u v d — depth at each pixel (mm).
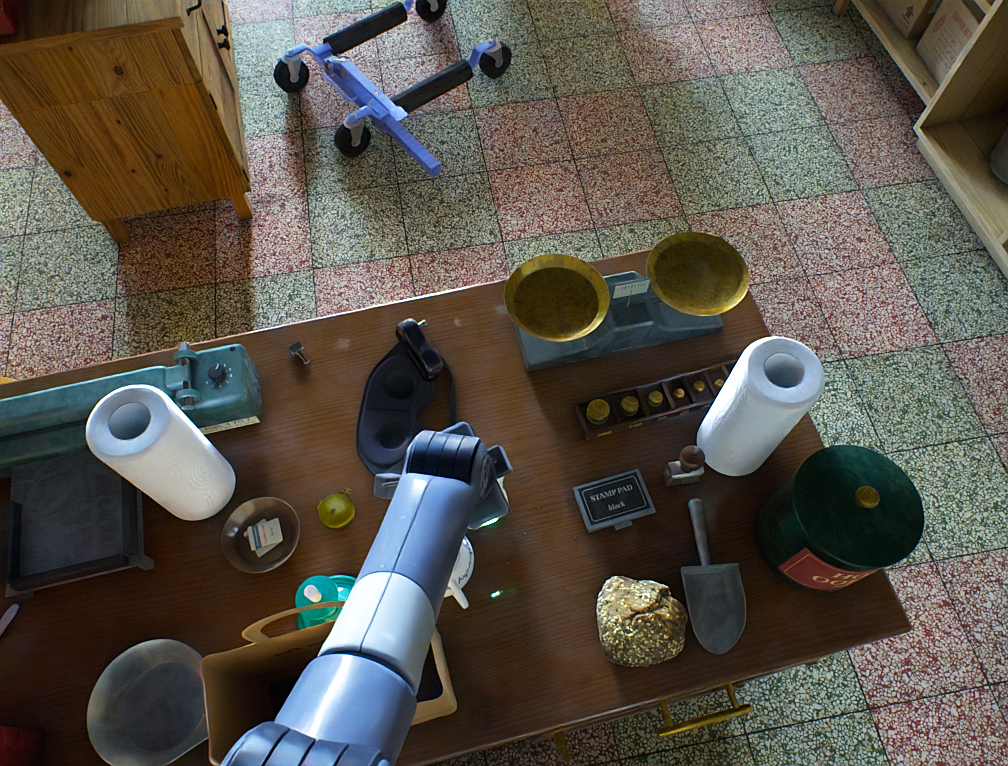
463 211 2400
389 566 564
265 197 2429
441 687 911
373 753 423
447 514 619
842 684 1750
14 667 923
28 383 1104
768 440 915
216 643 935
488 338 1137
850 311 2222
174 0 1775
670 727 1006
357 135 2433
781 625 943
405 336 1050
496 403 1087
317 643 796
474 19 2823
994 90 2362
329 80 2511
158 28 1759
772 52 2735
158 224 2379
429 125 2573
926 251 2322
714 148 2521
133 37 1772
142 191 2185
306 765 401
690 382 1090
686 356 1121
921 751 1685
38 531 962
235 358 1016
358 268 2298
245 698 808
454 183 2453
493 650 930
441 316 1155
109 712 881
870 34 2778
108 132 1983
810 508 850
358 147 2500
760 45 2753
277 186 2450
